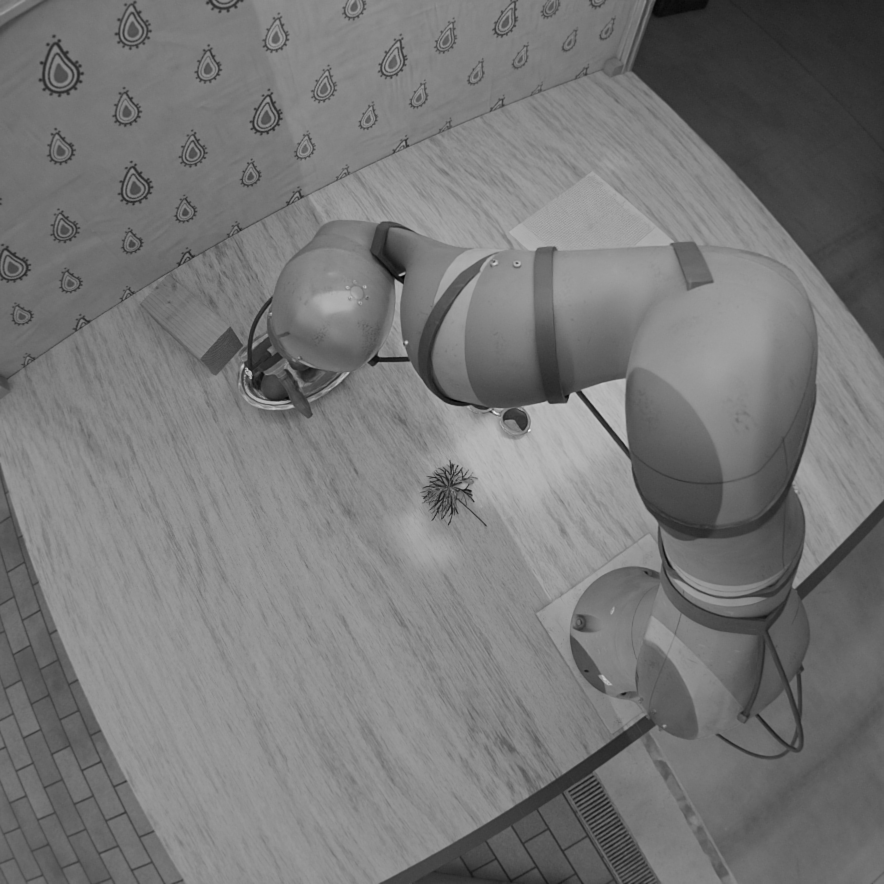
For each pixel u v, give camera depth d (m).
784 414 0.301
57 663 1.753
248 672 0.960
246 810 0.888
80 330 1.153
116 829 1.593
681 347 0.321
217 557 1.017
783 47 2.635
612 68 1.328
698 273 0.352
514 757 0.917
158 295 1.072
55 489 1.053
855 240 2.238
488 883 1.534
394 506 1.043
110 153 0.841
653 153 1.279
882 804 1.567
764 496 0.321
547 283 0.409
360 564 1.015
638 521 1.032
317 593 1.000
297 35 0.851
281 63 0.886
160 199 0.999
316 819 0.886
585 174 1.255
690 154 1.281
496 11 1.018
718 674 0.504
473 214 1.220
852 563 1.833
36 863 1.535
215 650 0.970
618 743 0.923
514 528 1.031
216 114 0.906
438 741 0.927
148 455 1.072
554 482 1.054
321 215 1.222
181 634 0.977
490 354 0.424
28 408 1.103
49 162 0.778
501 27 1.067
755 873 1.531
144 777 0.900
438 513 1.033
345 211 1.225
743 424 0.295
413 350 0.467
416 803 0.896
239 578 1.007
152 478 1.059
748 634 0.467
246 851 0.866
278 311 0.542
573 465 1.062
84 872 1.538
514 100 1.315
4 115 0.658
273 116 0.985
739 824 1.588
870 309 2.134
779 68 2.573
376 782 0.906
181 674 0.957
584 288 0.411
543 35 1.146
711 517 0.338
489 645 0.974
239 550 1.021
